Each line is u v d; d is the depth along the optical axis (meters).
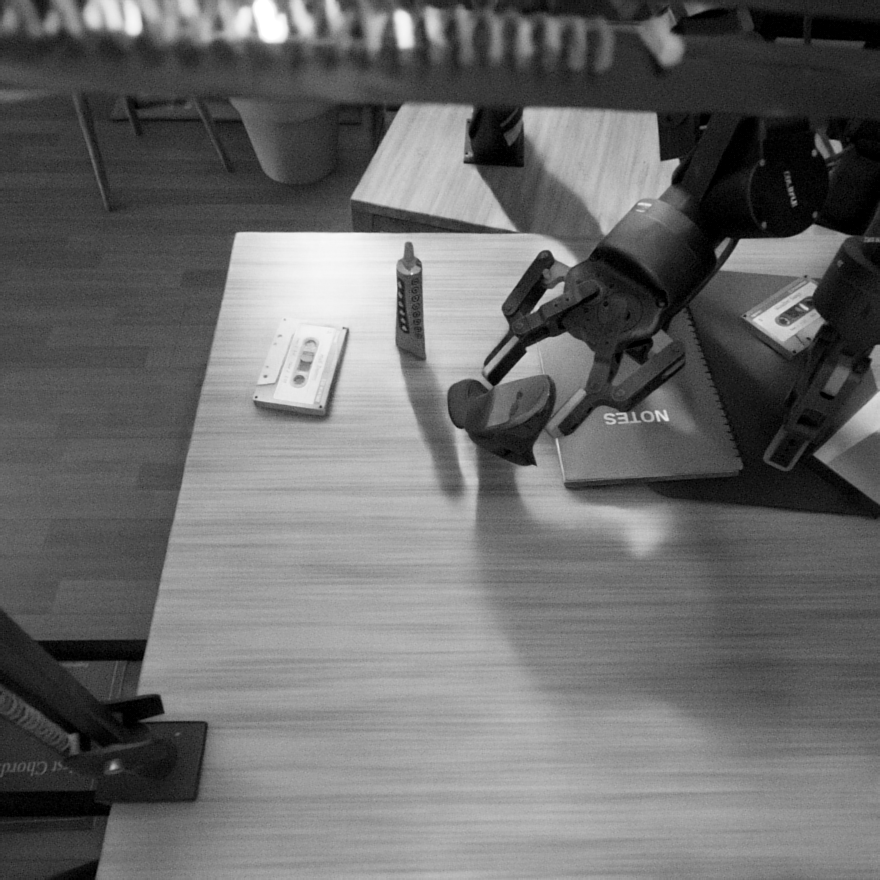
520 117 0.859
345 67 0.115
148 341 1.629
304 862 0.430
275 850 0.433
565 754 0.467
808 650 0.508
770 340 0.662
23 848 1.064
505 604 0.524
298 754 0.464
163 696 0.483
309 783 0.454
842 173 0.795
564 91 0.130
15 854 1.060
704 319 0.685
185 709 0.478
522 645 0.507
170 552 0.542
